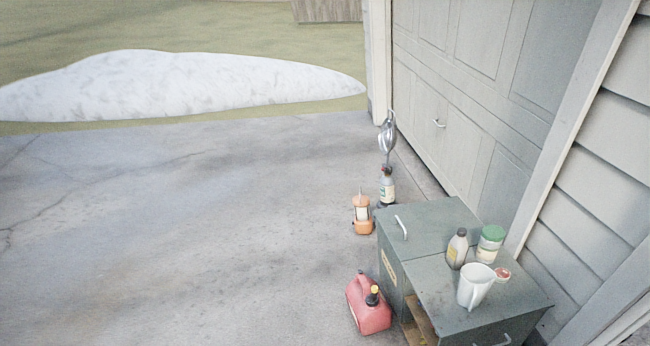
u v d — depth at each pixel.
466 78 1.386
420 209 1.075
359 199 1.479
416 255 0.913
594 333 0.800
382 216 1.041
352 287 1.169
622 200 0.676
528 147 1.103
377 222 1.085
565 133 0.742
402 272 0.941
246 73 2.778
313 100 3.028
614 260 0.730
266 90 2.860
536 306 0.794
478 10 1.196
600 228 0.750
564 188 0.822
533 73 1.001
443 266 0.885
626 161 0.645
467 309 0.781
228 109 2.809
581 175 0.764
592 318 0.795
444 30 1.474
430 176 2.071
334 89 3.064
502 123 1.213
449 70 1.515
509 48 1.080
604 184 0.710
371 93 2.490
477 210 1.578
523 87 1.059
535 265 1.024
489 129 1.307
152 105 2.600
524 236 0.996
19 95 2.491
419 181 2.022
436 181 2.028
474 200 1.577
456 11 1.340
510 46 1.073
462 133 1.537
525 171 1.153
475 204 1.577
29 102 2.483
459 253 0.813
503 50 1.116
